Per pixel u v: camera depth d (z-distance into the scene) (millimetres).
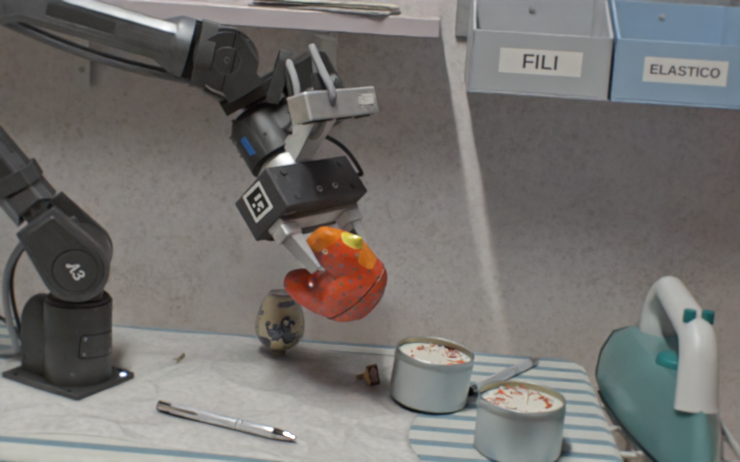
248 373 1090
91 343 1007
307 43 1199
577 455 940
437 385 1001
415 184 1225
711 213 1211
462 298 1249
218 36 961
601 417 1035
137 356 1120
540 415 898
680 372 944
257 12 1066
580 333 1249
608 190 1213
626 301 1238
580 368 1171
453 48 1191
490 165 1215
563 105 1196
